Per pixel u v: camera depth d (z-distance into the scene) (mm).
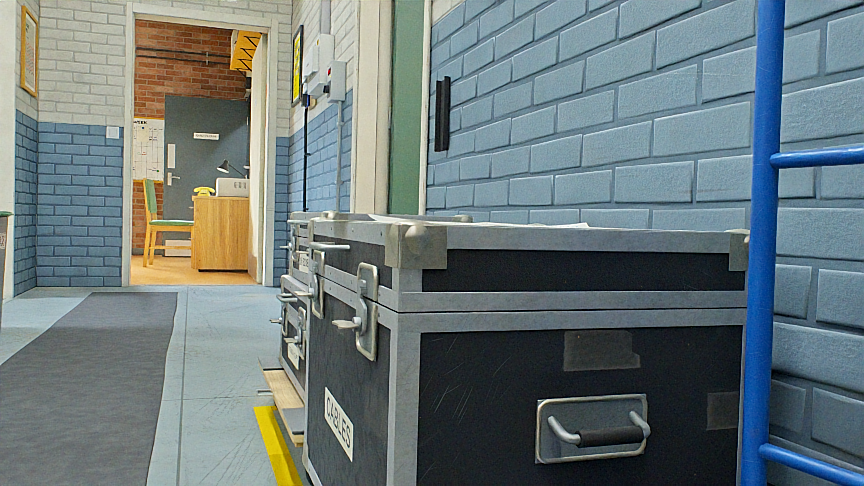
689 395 838
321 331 1140
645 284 813
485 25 1882
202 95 9566
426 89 2309
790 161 672
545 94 1553
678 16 1134
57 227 5174
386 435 756
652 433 824
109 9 5226
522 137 1658
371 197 3348
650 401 821
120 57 5263
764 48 693
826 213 861
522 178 1656
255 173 6173
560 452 783
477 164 1915
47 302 4302
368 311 828
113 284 5308
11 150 4393
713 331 845
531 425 773
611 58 1309
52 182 5152
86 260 5245
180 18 5384
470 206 1966
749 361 706
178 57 9452
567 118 1462
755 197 701
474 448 753
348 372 942
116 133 5265
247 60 7521
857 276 818
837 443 839
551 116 1526
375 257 815
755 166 701
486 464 758
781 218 926
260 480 1508
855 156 616
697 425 843
